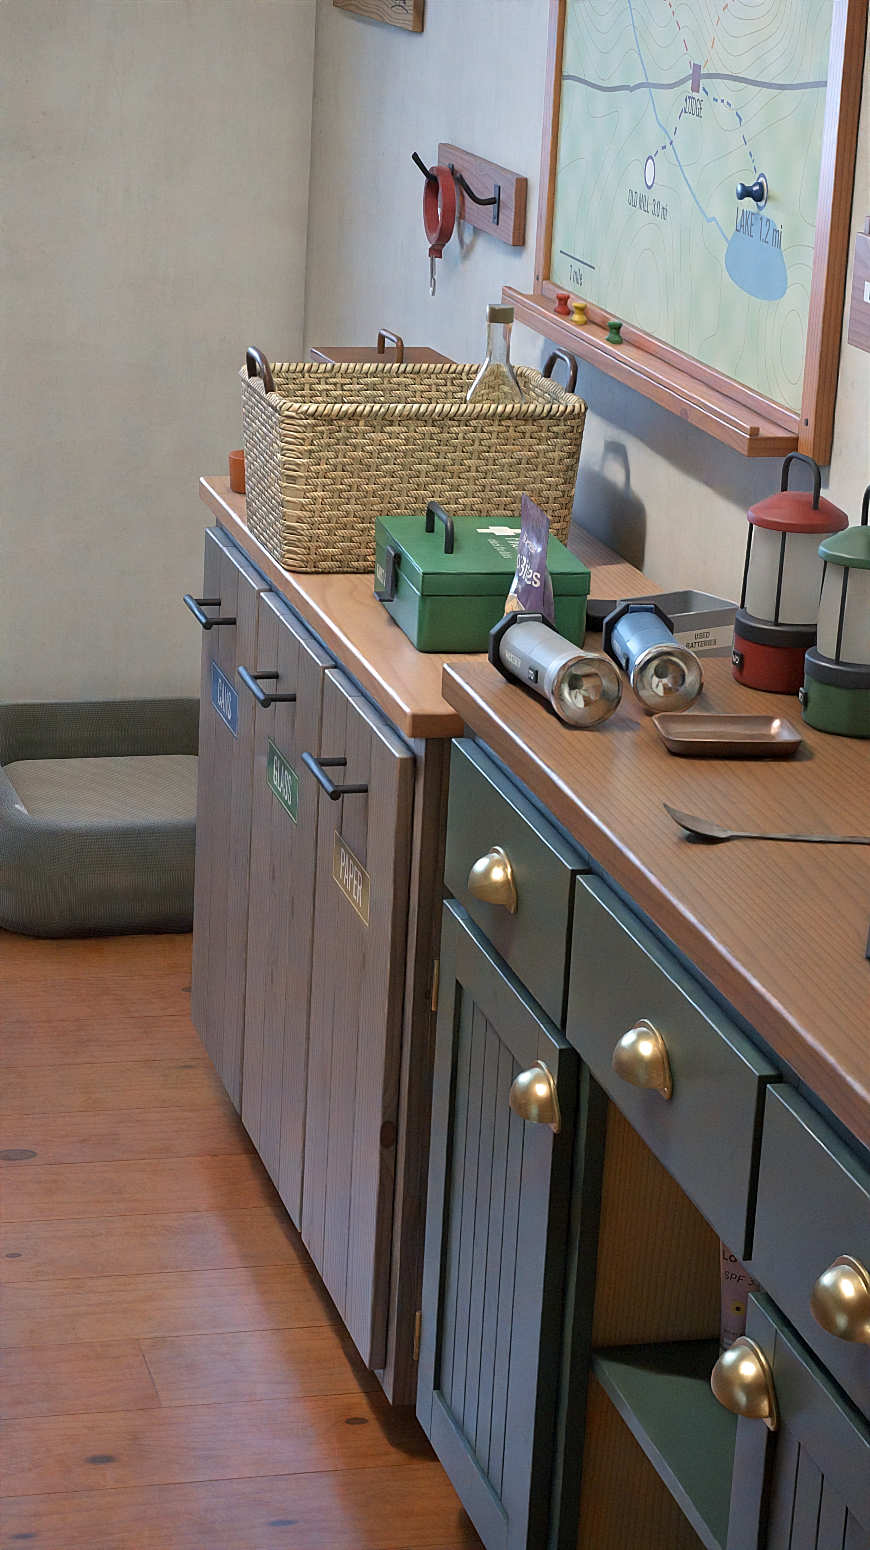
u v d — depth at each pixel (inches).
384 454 144.57
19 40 209.48
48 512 219.06
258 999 154.66
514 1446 115.25
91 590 221.38
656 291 147.23
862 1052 85.43
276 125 215.26
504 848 114.44
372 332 201.05
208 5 211.84
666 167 145.41
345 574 146.13
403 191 192.75
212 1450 135.75
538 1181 111.46
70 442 218.03
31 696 222.51
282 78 214.44
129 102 212.40
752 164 134.92
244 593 155.26
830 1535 86.59
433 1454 136.36
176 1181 161.65
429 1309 126.40
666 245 145.72
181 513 221.38
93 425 218.09
